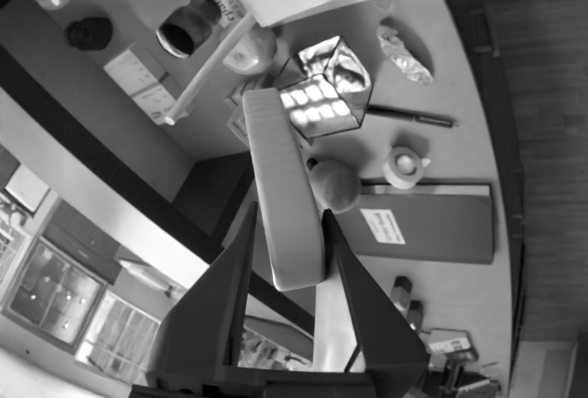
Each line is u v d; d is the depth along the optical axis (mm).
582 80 880
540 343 2988
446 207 506
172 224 463
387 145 488
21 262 3762
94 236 4223
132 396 80
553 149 1214
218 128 612
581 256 1638
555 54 881
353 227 669
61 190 521
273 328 724
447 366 1217
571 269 1790
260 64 387
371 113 439
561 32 797
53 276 4111
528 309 2501
